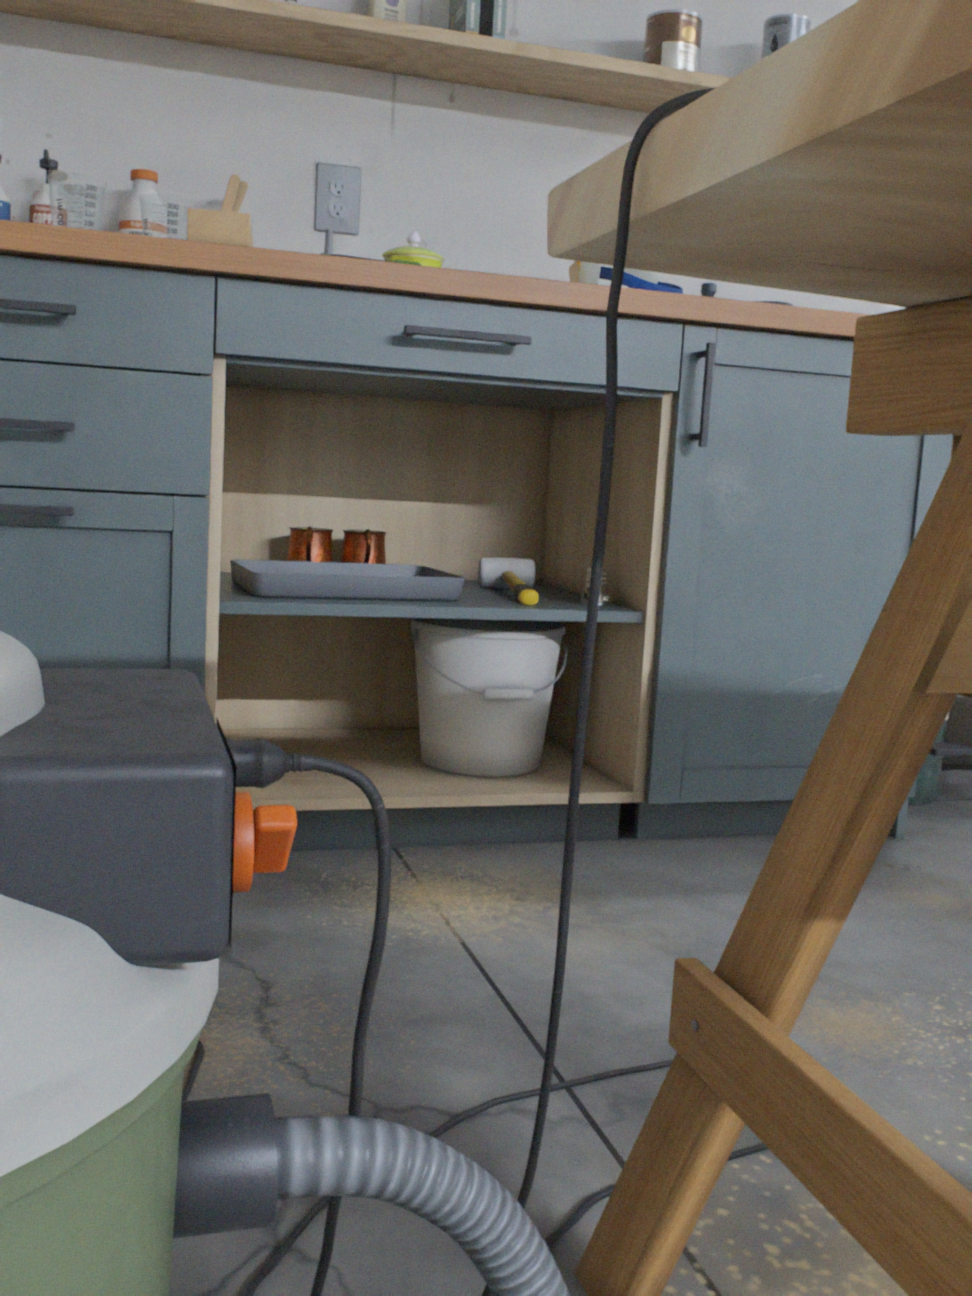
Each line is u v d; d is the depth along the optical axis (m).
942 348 0.850
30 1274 0.386
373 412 2.354
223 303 1.729
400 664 2.441
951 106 0.444
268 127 2.244
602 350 1.900
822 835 0.784
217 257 1.697
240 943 1.558
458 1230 0.557
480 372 1.850
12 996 0.370
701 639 2.030
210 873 0.416
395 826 1.988
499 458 2.439
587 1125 1.164
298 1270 0.929
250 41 2.161
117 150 2.176
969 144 0.488
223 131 2.222
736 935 0.847
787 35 2.352
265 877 1.813
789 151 0.514
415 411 2.377
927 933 1.737
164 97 2.186
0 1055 0.359
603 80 2.261
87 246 1.647
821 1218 1.035
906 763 0.757
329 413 2.330
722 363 1.961
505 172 2.381
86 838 0.402
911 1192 0.611
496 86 2.331
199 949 0.419
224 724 2.357
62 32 2.124
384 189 2.319
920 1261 0.604
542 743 2.163
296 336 1.764
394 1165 0.540
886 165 0.526
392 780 2.032
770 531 2.038
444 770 2.108
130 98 2.170
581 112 2.407
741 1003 0.798
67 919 0.404
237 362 1.765
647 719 2.036
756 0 2.477
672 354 1.934
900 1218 0.619
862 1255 0.987
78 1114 0.378
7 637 0.490
